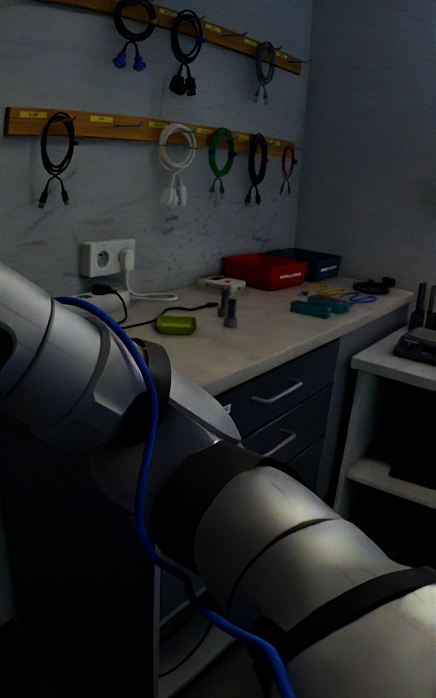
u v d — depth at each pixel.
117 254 1.375
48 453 1.115
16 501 1.247
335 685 0.145
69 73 1.134
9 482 1.245
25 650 1.392
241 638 0.177
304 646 0.161
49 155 1.168
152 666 1.103
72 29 1.091
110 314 1.333
